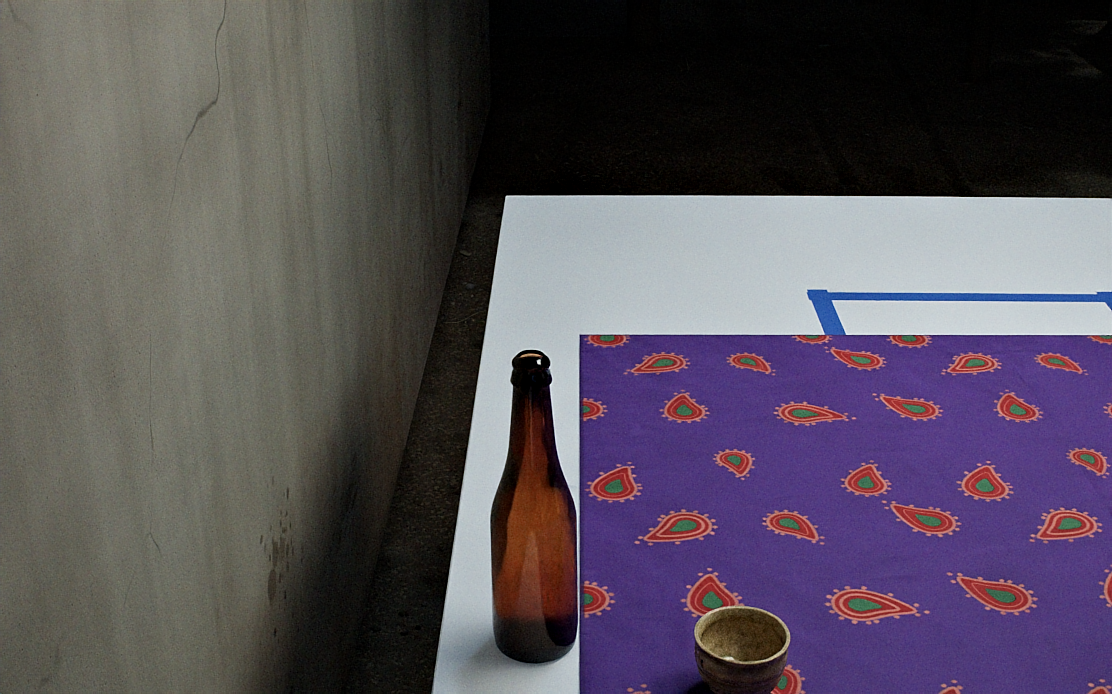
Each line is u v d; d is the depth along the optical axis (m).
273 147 1.561
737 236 1.727
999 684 0.926
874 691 0.923
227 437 1.366
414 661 2.099
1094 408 1.295
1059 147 4.552
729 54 5.776
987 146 4.558
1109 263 1.641
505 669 0.952
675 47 5.898
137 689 1.081
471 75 4.210
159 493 1.144
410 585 2.284
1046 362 1.388
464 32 3.961
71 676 0.939
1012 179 4.235
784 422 1.276
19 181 0.852
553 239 1.721
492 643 0.979
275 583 1.578
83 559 0.966
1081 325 1.474
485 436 1.258
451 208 3.619
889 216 1.794
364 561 2.217
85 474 0.971
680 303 1.535
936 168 4.335
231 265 1.379
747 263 1.644
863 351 1.415
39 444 0.887
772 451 1.226
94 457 0.990
